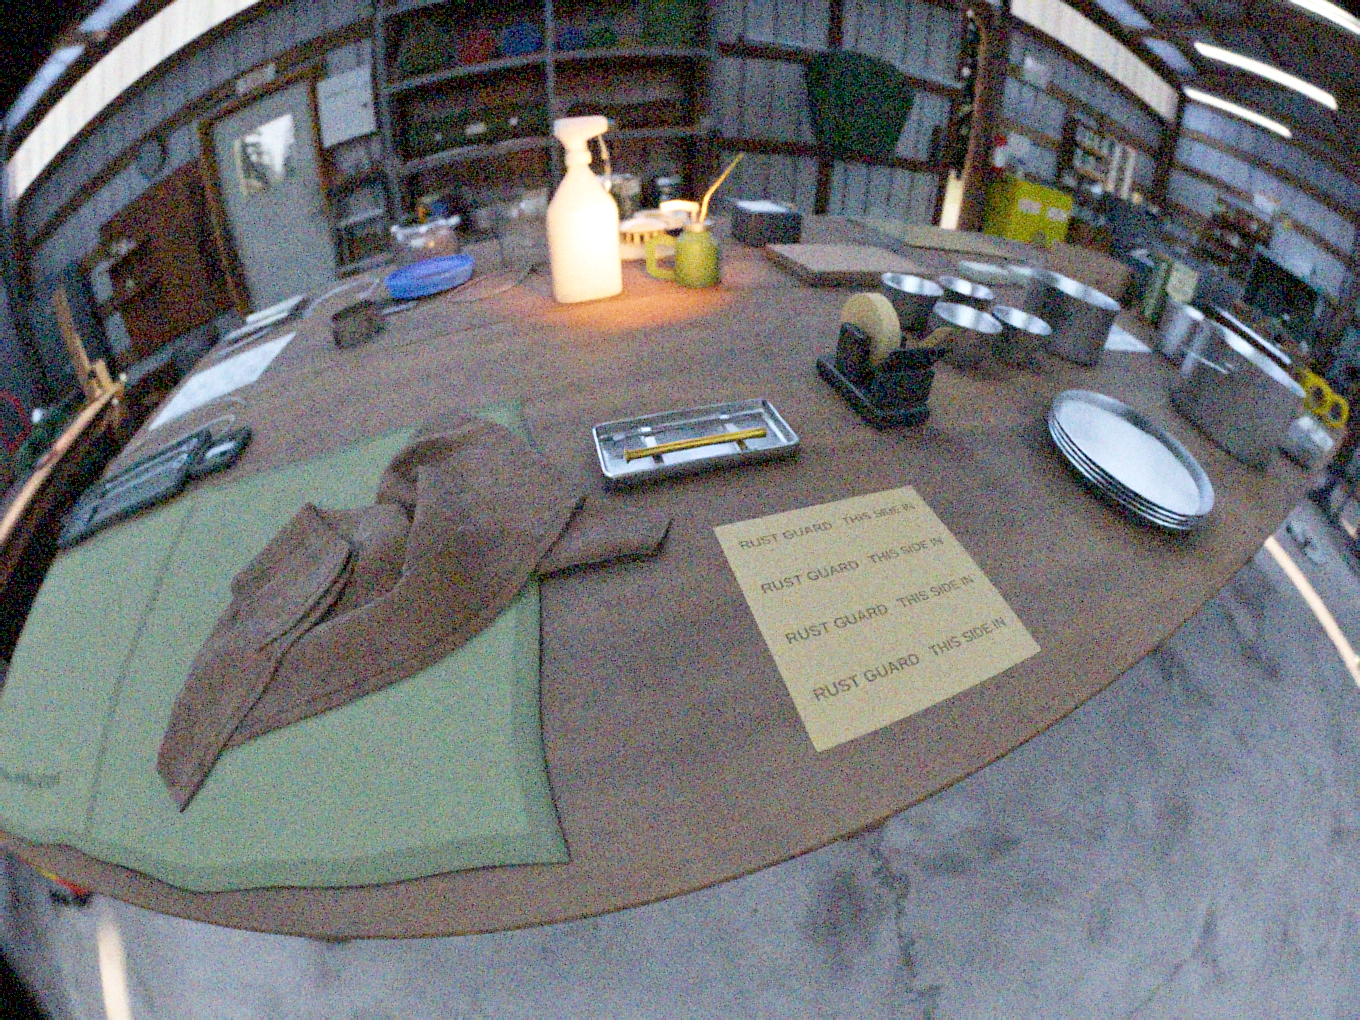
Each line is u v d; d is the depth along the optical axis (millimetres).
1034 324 588
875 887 853
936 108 2973
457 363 548
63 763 132
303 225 2187
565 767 231
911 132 3114
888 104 2414
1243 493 428
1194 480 394
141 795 156
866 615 302
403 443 426
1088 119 3048
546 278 786
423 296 770
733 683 269
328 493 375
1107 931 680
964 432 457
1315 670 1048
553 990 685
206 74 1016
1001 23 2193
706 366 529
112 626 240
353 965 627
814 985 711
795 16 2277
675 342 574
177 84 900
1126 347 751
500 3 1619
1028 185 3090
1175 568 332
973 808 961
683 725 251
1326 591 1354
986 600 310
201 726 201
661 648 284
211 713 210
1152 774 944
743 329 607
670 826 213
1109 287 970
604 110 2288
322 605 275
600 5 1924
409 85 1567
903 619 300
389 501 344
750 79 2603
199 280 1965
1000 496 389
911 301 605
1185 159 3105
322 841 180
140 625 250
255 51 1142
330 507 361
